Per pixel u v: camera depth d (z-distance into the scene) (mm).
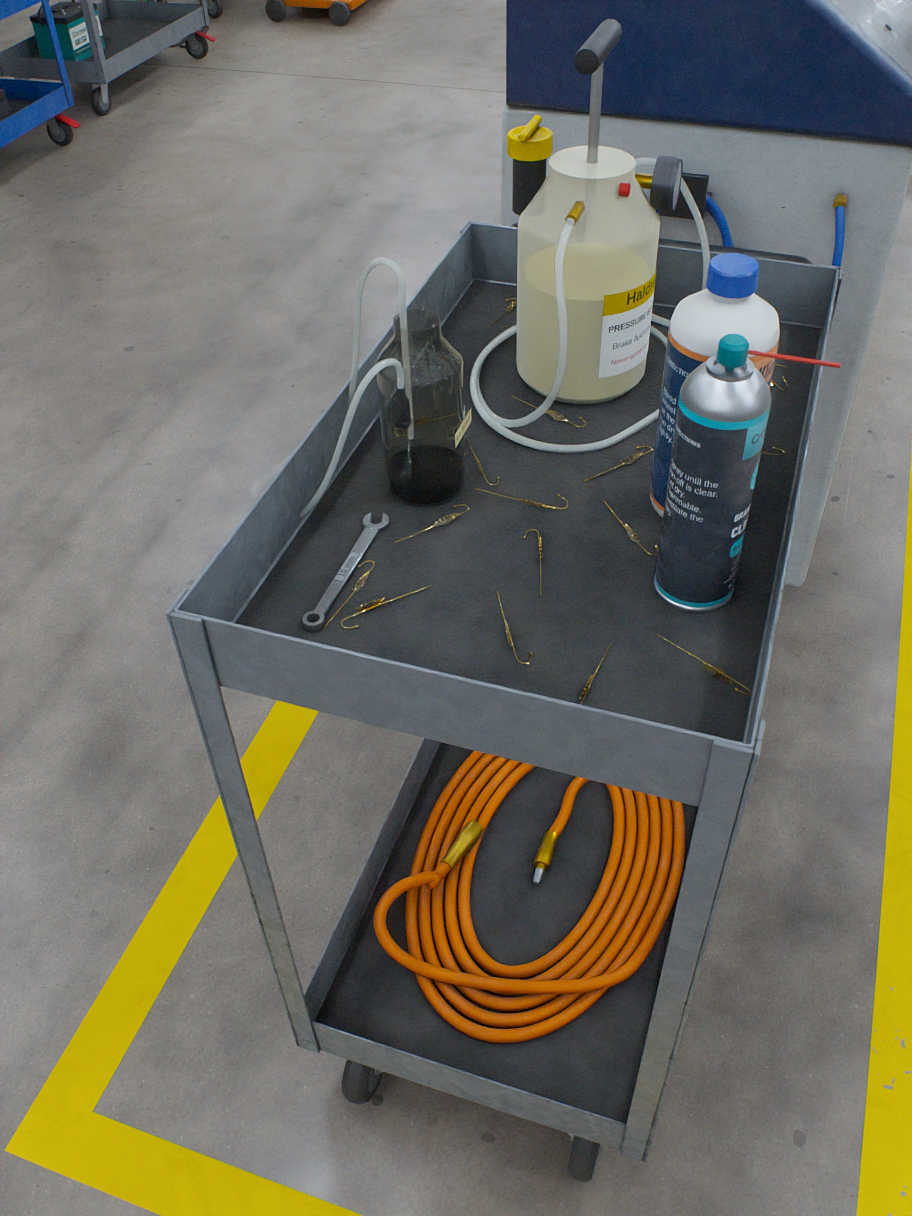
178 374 2659
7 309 2938
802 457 932
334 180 3515
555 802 1534
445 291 1211
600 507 970
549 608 876
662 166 979
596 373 1059
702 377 748
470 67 4327
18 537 2213
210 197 3446
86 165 3687
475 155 3637
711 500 789
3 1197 1288
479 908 1414
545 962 1340
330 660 761
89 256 3161
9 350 2774
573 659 834
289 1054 1412
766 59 1321
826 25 1273
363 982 1343
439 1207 1270
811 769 1726
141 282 3027
